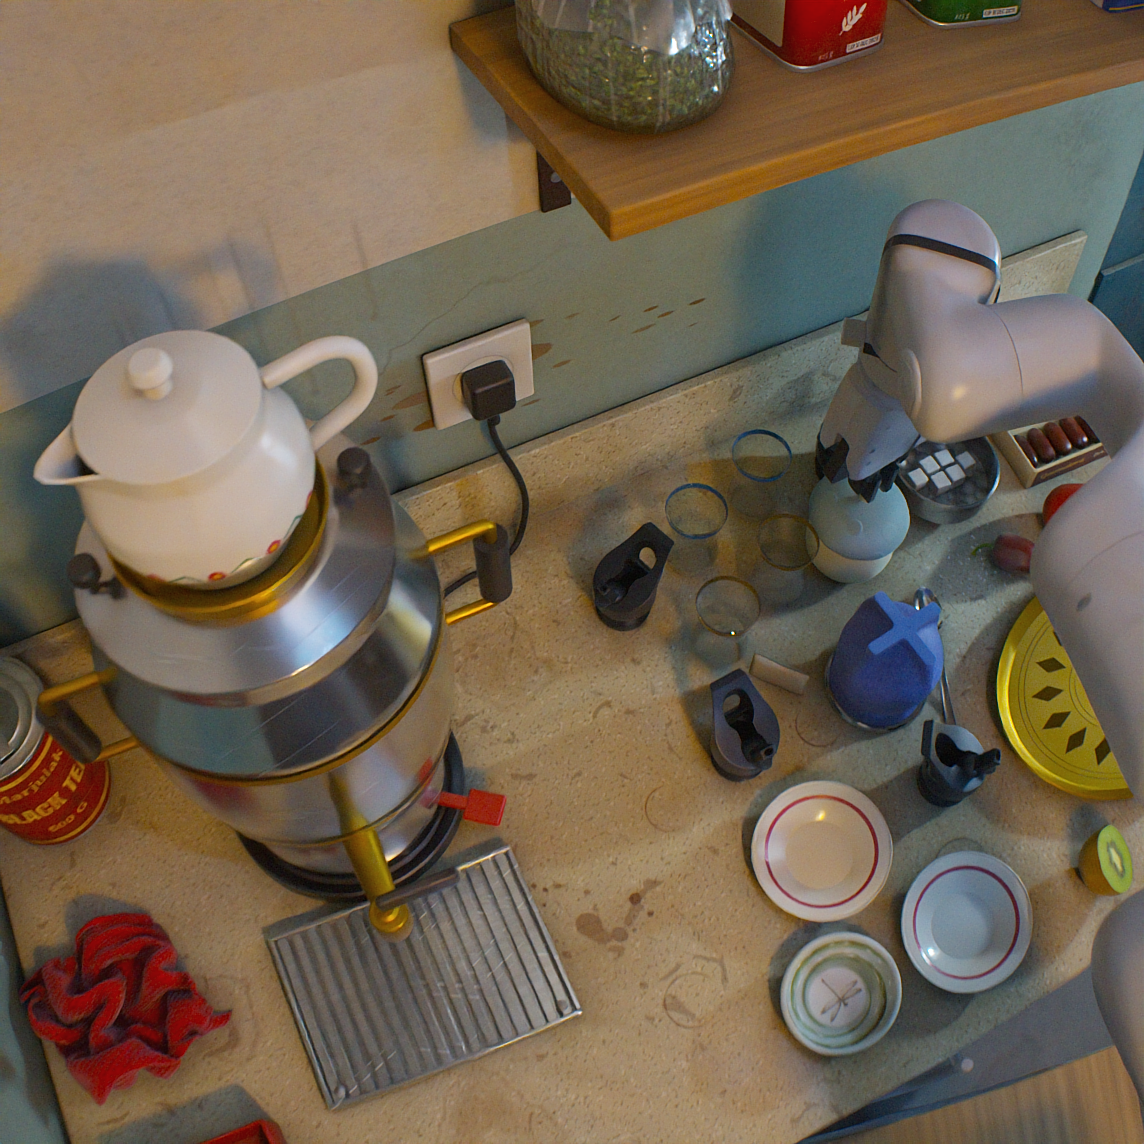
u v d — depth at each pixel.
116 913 0.881
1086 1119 0.698
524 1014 0.806
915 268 0.601
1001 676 0.859
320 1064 0.809
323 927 0.858
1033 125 0.843
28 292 0.670
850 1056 0.740
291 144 0.651
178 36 0.568
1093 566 0.455
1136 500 0.457
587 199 0.529
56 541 0.863
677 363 0.951
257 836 0.735
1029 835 0.797
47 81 0.562
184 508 0.502
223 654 0.564
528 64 0.561
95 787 0.931
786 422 1.048
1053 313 0.560
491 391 0.840
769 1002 0.777
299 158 0.661
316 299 0.758
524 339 0.844
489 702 0.952
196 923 0.890
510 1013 0.798
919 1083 0.883
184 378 0.503
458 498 0.974
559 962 0.811
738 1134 0.727
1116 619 0.435
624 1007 0.798
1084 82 0.529
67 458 0.517
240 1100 0.806
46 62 0.552
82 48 0.554
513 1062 0.790
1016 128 0.840
